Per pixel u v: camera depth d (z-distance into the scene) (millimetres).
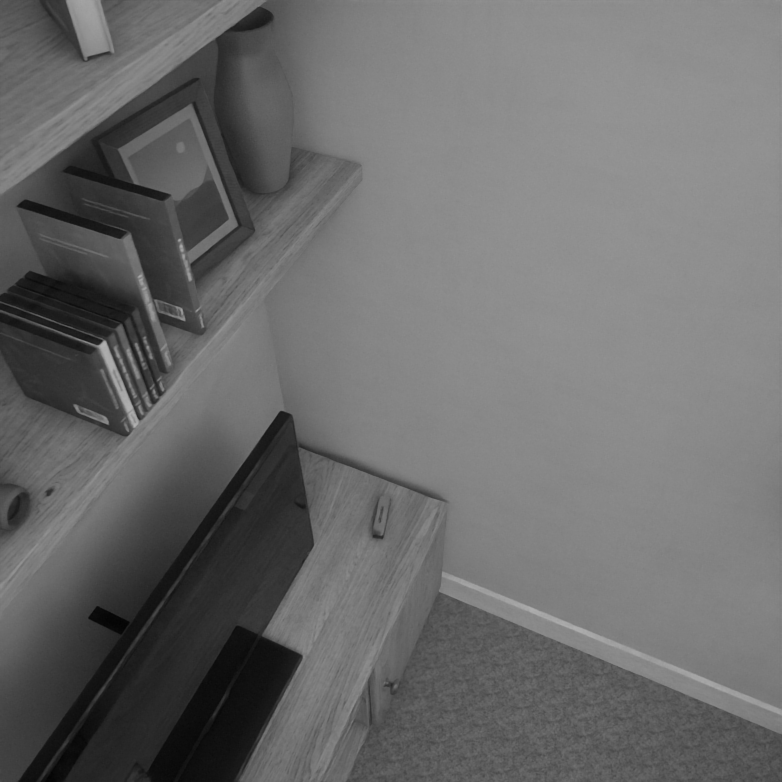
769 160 918
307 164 1156
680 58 881
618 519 1531
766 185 940
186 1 731
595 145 999
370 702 1674
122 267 756
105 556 1275
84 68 639
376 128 1127
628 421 1327
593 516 1559
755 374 1144
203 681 1242
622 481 1444
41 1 720
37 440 803
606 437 1379
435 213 1190
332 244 1335
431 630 1991
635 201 1031
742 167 938
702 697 1852
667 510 1447
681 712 1850
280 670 1439
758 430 1216
